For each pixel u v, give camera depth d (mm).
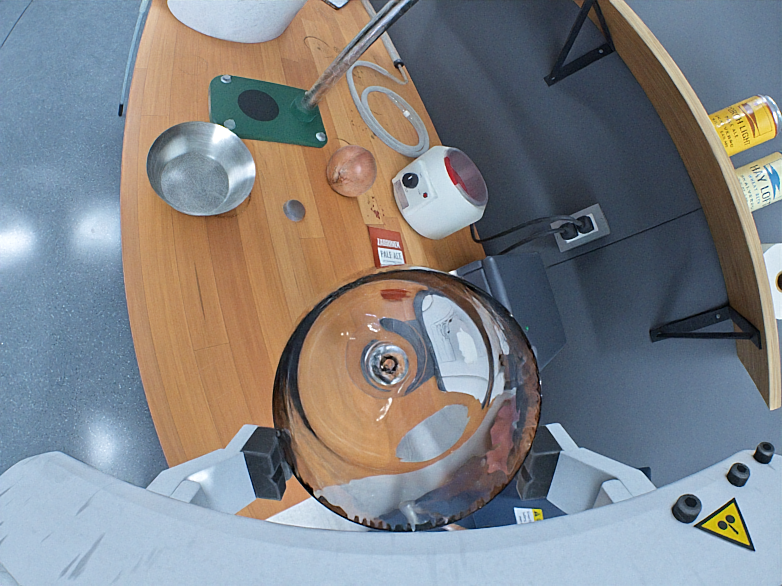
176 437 253
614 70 447
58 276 742
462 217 519
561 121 559
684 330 449
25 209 656
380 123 611
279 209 403
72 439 654
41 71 652
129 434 804
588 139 529
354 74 608
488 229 730
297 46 515
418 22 735
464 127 721
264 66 446
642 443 520
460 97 709
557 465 77
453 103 726
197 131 315
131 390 854
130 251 265
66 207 788
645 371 515
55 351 690
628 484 56
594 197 548
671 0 291
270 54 462
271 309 362
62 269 757
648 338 508
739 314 314
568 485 73
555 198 607
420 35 742
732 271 316
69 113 794
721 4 207
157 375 258
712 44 272
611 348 566
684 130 305
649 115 427
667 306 474
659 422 493
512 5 545
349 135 536
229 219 352
